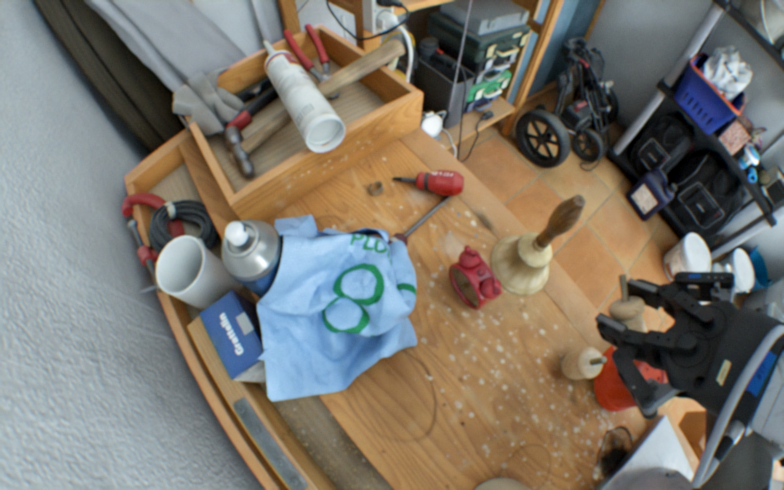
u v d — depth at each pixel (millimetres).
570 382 356
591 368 309
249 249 241
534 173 1515
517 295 396
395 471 320
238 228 230
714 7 543
